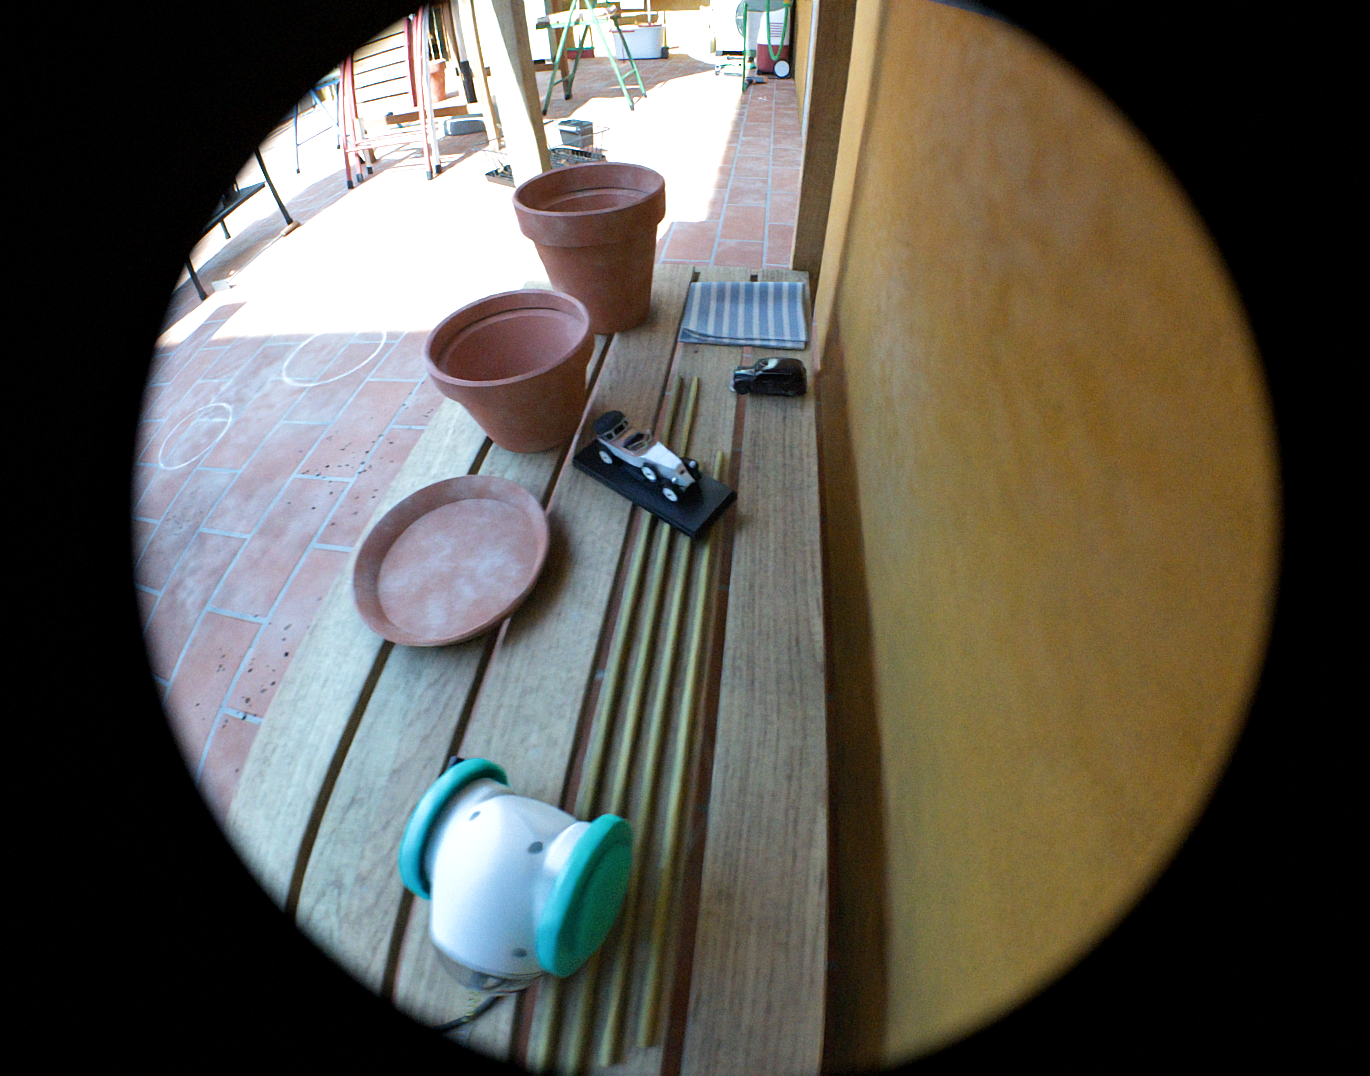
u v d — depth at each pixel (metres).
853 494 0.615
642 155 1.927
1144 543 0.151
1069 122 0.188
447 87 3.382
